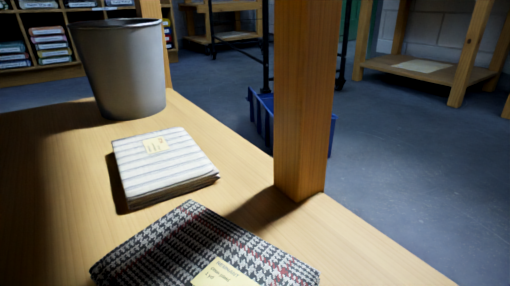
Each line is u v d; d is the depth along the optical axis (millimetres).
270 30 3307
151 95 856
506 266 648
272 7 3175
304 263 362
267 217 480
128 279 345
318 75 430
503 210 806
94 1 2052
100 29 718
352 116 1412
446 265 650
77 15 2501
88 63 776
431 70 1672
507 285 608
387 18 2152
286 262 363
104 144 720
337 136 1225
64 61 2074
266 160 639
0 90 1894
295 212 489
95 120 856
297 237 440
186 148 630
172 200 523
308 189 515
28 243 439
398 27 2027
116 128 803
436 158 1054
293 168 491
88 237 447
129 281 343
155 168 561
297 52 409
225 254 376
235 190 546
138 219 480
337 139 1201
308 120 452
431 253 680
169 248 386
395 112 1447
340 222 466
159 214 490
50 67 2050
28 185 571
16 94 1815
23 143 732
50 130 799
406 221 774
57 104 986
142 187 508
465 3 1741
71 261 407
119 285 339
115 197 533
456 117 1379
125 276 349
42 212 500
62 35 2015
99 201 523
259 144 1175
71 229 462
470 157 1056
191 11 2953
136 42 766
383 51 2247
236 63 2466
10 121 860
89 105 971
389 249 416
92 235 450
